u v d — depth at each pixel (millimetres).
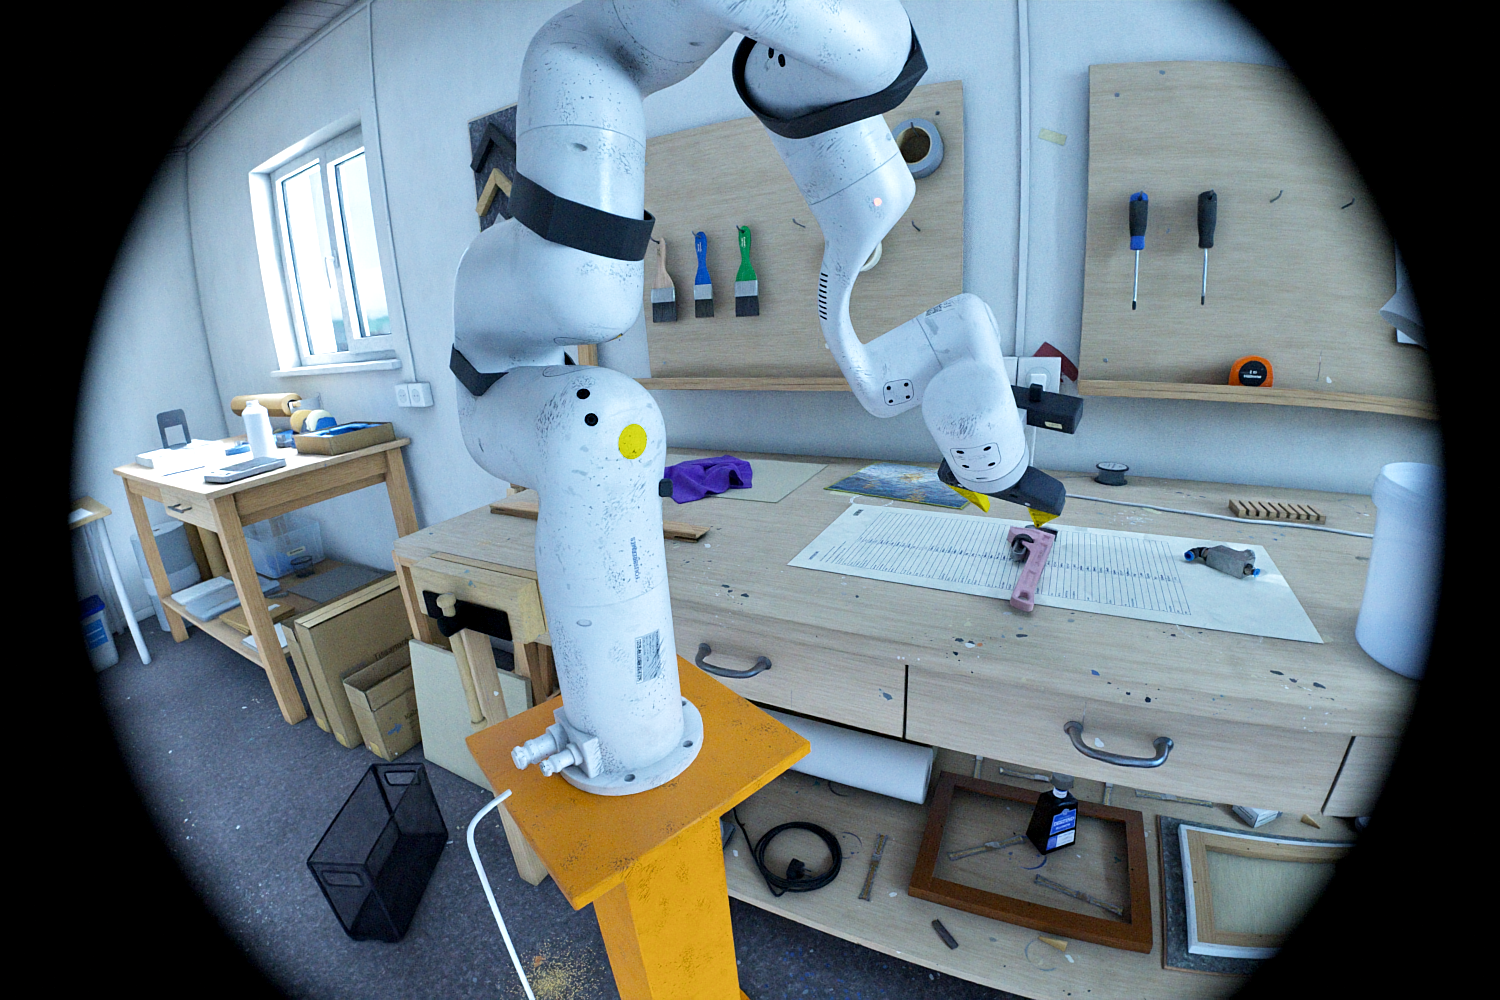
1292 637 595
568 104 336
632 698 438
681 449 1671
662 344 1594
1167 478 1175
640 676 437
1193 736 588
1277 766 554
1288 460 1070
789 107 415
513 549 999
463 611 902
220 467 1991
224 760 1734
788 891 1083
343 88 1899
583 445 366
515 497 1300
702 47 355
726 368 1531
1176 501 1041
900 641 664
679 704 485
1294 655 566
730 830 1213
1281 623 625
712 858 529
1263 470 1097
